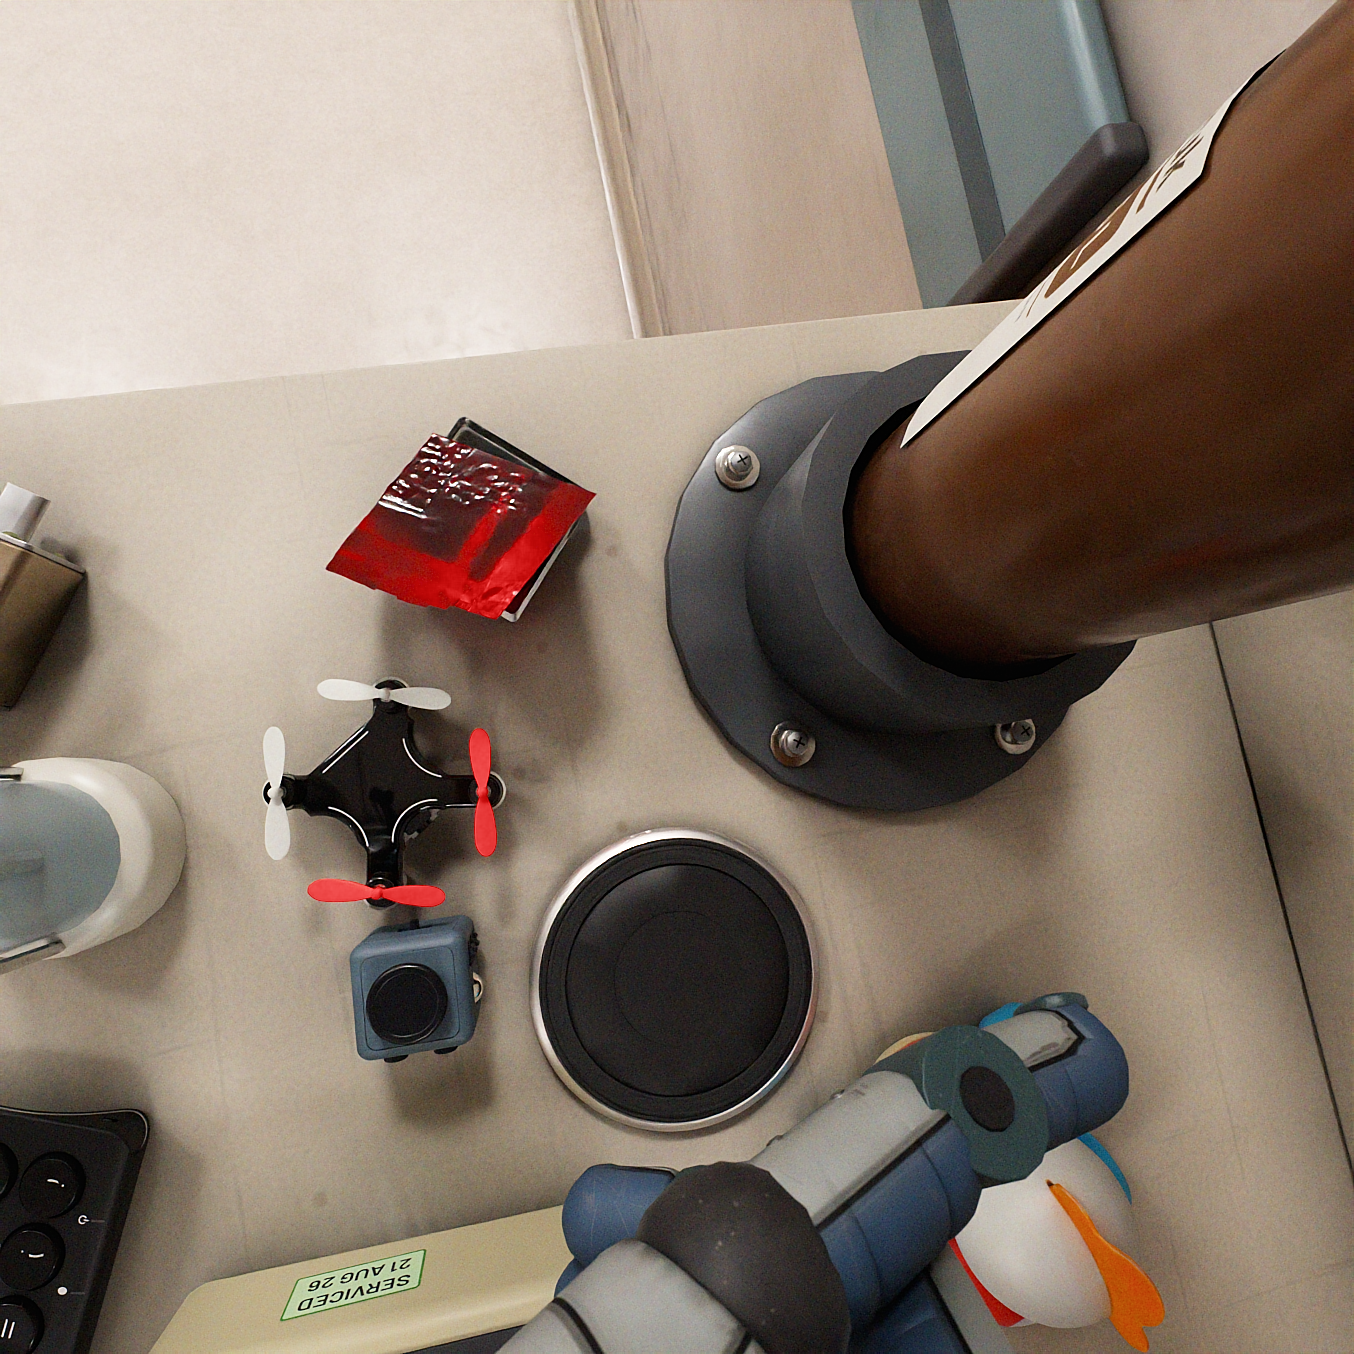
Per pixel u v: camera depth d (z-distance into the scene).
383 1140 0.247
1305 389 0.097
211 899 0.247
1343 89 0.086
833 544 0.217
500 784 0.245
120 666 0.250
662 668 0.277
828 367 0.300
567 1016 0.251
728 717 0.270
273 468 0.264
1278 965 0.301
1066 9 0.327
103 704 0.248
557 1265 0.214
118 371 1.122
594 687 0.272
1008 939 0.285
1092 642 0.178
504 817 0.263
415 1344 0.199
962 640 0.202
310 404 0.268
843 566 0.216
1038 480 0.143
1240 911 0.301
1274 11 0.267
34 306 1.115
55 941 0.217
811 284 0.647
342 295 1.184
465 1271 0.217
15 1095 0.233
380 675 0.262
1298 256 0.092
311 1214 0.241
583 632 0.274
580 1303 0.069
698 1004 0.259
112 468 0.256
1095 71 0.323
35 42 1.156
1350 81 0.085
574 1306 0.069
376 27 1.240
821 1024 0.272
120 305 1.133
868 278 0.557
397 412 0.273
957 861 0.286
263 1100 0.243
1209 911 0.299
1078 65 0.325
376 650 0.263
